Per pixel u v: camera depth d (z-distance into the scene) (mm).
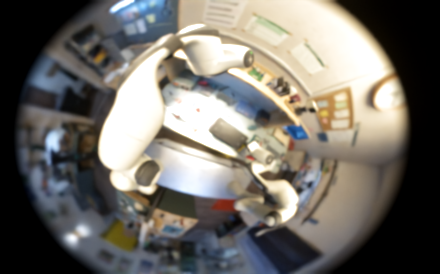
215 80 788
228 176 810
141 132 109
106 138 71
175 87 695
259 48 242
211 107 754
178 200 1034
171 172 708
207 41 86
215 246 735
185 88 676
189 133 710
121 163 94
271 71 393
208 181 770
